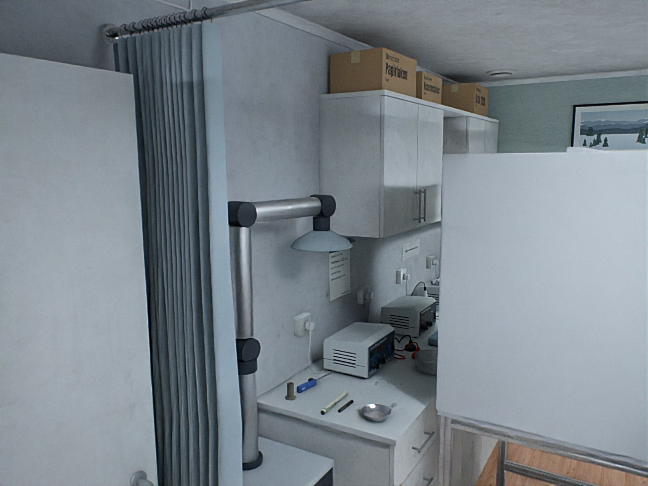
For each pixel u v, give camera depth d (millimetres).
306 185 2317
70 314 1167
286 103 2144
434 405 2156
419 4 1961
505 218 1731
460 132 3305
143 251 1328
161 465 1487
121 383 1299
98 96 1187
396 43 2612
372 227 2299
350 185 2326
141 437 1366
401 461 1874
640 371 1584
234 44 1852
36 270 1093
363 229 2323
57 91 1103
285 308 2246
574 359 1678
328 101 2325
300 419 1997
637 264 1551
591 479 3062
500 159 1714
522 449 3387
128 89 1254
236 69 1870
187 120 1267
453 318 1872
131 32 1361
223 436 1352
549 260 1677
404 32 2389
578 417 1695
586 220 1606
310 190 2348
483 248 1783
